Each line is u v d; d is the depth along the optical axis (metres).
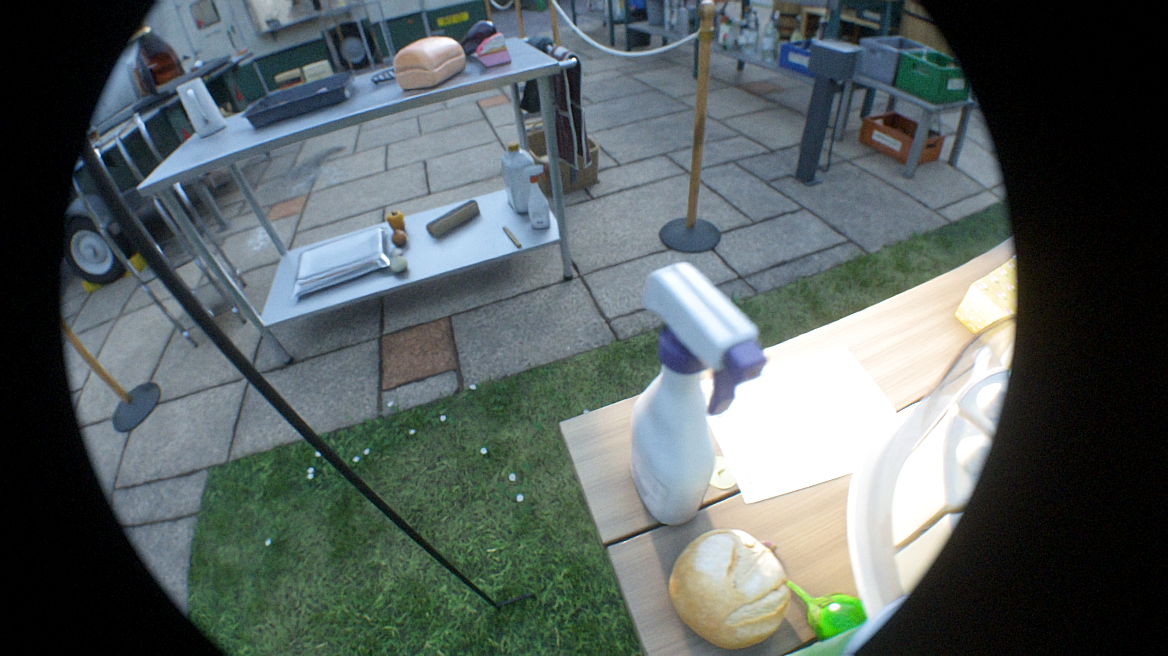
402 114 4.148
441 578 1.019
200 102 1.313
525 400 1.396
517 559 1.033
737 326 0.207
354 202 2.760
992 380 0.246
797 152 2.398
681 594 0.299
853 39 3.903
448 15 6.624
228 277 1.395
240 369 0.310
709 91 3.372
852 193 2.008
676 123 2.943
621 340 1.529
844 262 1.651
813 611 0.285
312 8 7.523
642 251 1.902
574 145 1.500
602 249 1.959
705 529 0.372
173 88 2.313
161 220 3.246
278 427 1.456
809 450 0.408
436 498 1.186
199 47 5.700
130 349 1.948
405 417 1.415
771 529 0.361
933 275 1.507
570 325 1.625
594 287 1.768
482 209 1.955
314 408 1.501
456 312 1.785
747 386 0.478
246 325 1.939
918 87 1.830
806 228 1.852
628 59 4.492
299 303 1.621
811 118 1.946
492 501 1.158
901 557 0.232
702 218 2.025
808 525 0.356
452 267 1.644
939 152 2.114
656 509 0.368
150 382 1.707
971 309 0.462
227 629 0.935
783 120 2.767
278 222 2.739
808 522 0.358
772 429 0.433
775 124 2.731
